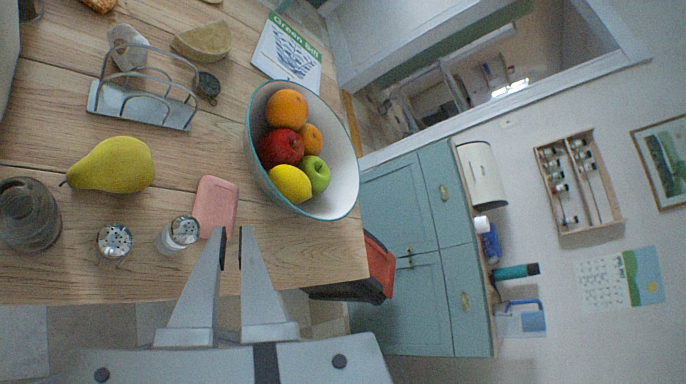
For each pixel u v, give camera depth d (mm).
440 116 4358
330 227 554
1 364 471
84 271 230
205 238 337
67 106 240
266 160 409
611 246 961
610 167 976
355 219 632
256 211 424
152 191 307
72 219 231
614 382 846
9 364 487
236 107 443
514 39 2930
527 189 1301
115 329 754
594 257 1016
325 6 2511
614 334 895
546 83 1198
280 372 89
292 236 469
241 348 94
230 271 364
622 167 931
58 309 638
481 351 1064
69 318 656
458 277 1193
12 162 190
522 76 3680
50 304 197
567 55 2886
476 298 1118
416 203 1396
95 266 239
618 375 840
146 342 818
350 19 2409
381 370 93
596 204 986
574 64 2791
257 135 435
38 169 211
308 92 471
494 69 3592
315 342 101
